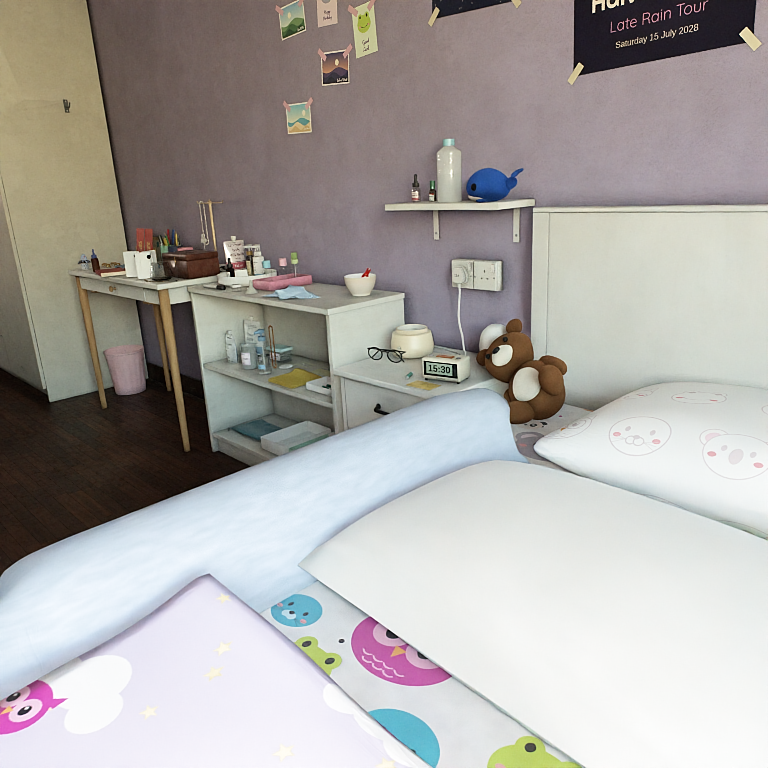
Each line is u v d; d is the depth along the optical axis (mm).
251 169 2767
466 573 804
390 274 2319
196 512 913
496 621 736
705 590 728
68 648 761
